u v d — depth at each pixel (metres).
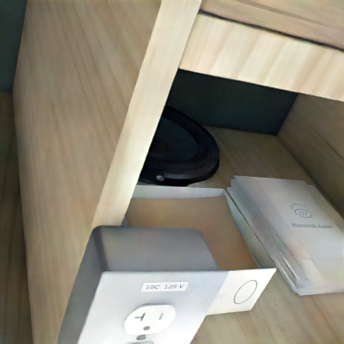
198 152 0.718
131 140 0.263
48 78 0.483
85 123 0.329
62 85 0.414
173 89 0.891
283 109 1.006
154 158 0.645
